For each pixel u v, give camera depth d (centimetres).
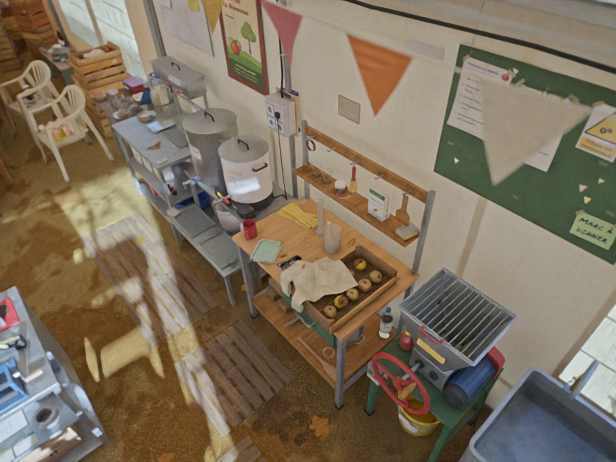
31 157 493.0
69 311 326.4
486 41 158.9
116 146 477.5
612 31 126.7
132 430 258.4
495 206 191.3
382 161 235.4
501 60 155.5
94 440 242.7
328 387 276.9
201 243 323.4
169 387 278.9
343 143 254.6
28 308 246.7
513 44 151.7
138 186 425.1
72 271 357.5
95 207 421.1
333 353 271.0
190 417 263.8
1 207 424.2
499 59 155.9
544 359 211.3
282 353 296.2
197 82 321.7
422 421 258.7
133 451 249.2
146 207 419.4
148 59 437.7
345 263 242.9
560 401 189.1
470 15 50.8
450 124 184.2
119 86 493.9
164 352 298.4
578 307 182.1
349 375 259.5
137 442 253.0
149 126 371.2
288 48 109.0
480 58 161.4
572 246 171.1
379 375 214.2
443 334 217.4
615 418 194.4
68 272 356.7
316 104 256.6
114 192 438.8
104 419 263.6
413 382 185.8
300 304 211.6
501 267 205.7
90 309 327.5
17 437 211.5
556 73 143.1
